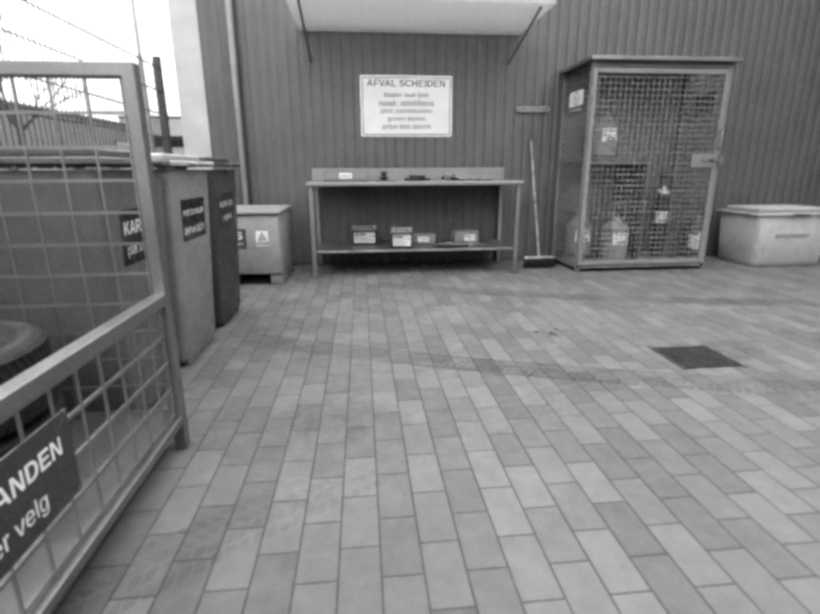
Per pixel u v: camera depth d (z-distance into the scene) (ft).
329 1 12.437
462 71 15.804
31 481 3.142
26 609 3.094
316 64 15.334
